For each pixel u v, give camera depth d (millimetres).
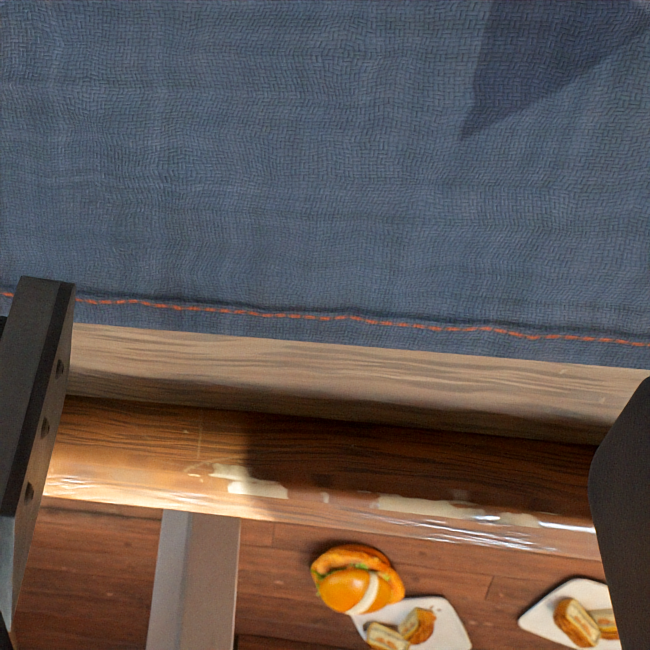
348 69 174
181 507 234
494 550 1686
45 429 123
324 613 1881
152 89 182
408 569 1756
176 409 239
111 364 233
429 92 175
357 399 229
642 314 199
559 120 175
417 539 1700
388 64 173
